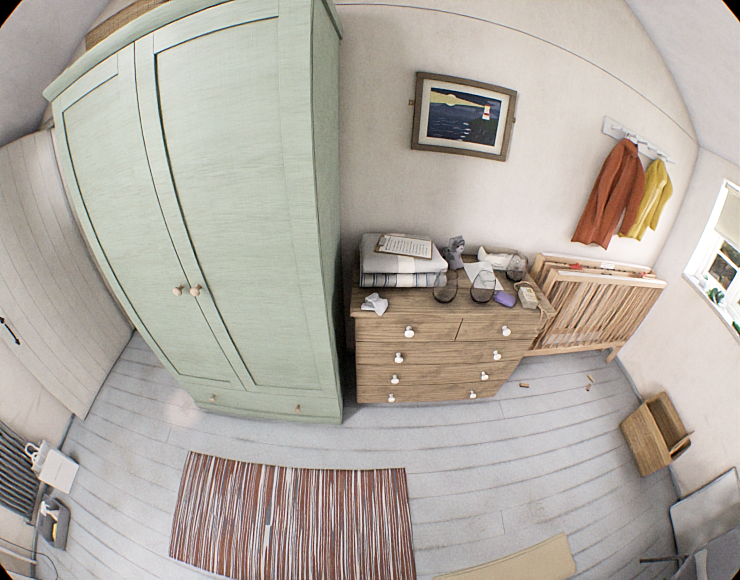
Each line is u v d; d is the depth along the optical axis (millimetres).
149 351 1698
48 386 802
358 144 996
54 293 938
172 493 939
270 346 987
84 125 370
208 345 984
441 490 1125
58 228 925
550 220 1197
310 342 968
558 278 1124
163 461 1073
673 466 813
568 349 1521
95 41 238
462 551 849
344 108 894
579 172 1005
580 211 1145
